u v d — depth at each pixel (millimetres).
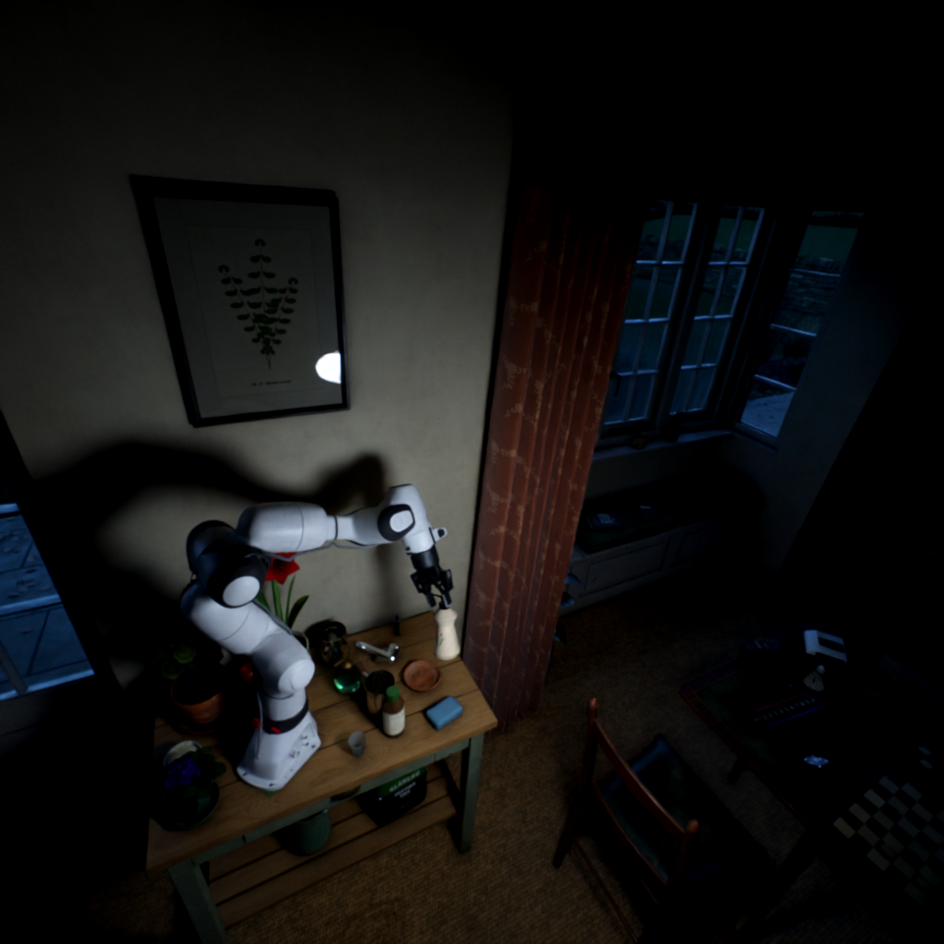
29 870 1749
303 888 1574
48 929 1610
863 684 1716
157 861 1130
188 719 1373
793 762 1487
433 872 1805
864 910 1792
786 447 3204
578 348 1442
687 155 1853
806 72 1544
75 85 883
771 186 2817
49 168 914
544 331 1355
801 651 1867
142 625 1399
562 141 1101
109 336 1064
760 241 3034
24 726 1716
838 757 1510
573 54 1220
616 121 1133
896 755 1529
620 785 1651
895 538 3046
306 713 1345
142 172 970
